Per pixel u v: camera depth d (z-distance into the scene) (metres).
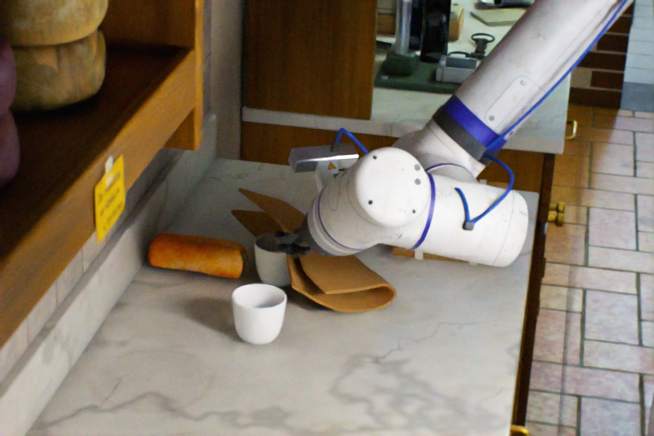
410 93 3.053
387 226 1.806
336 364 2.012
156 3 1.497
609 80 5.735
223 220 2.430
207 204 2.487
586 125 5.589
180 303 2.155
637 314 4.185
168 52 1.515
